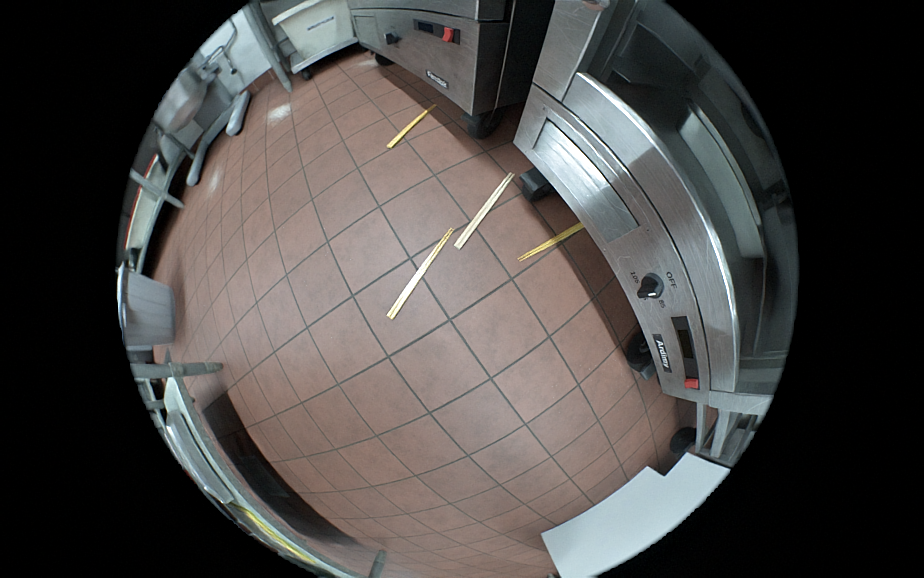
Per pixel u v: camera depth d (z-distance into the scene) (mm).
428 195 491
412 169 506
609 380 408
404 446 376
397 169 506
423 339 430
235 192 508
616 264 286
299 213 483
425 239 470
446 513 321
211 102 355
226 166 545
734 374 75
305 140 541
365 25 336
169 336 308
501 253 466
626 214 226
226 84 398
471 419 395
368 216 480
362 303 442
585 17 68
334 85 615
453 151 519
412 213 482
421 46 281
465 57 235
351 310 438
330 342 422
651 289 209
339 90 601
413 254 464
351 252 463
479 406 402
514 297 449
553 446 375
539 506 320
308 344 419
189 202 519
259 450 321
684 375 189
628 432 368
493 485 350
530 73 292
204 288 430
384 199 489
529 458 369
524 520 304
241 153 554
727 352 96
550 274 459
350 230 473
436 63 301
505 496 338
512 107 565
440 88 365
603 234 284
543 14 142
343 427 379
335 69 658
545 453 371
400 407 398
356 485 335
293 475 315
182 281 428
